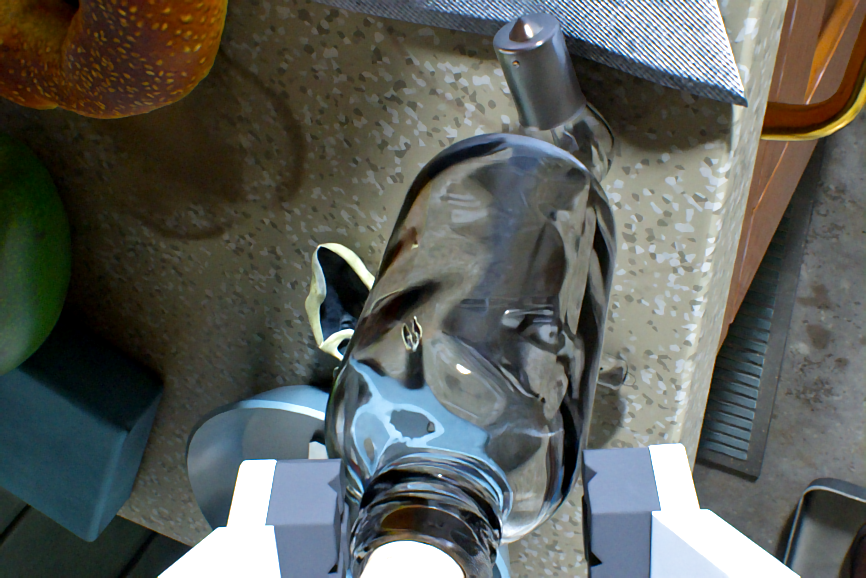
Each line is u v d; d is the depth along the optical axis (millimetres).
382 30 355
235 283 450
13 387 499
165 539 1662
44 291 437
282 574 197
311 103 383
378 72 365
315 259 413
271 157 404
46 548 1425
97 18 352
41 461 526
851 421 1643
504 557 447
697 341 380
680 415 400
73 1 398
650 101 332
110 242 466
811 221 1484
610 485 197
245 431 492
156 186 435
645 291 373
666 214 353
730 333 1631
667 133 336
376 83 367
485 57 346
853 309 1535
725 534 186
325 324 431
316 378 464
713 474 1810
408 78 361
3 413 515
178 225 444
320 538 194
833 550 1795
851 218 1459
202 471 495
